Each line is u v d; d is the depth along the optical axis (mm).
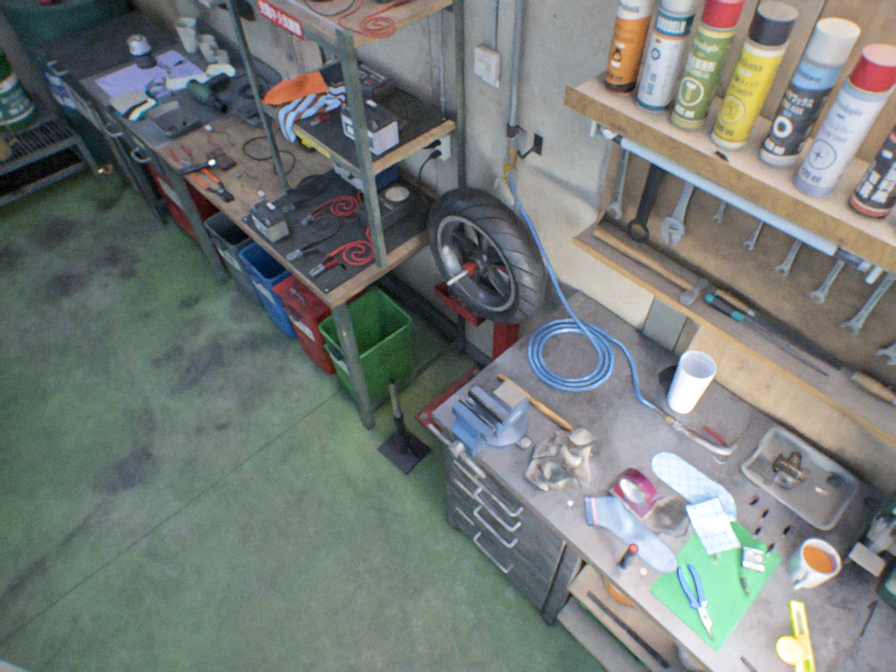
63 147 3416
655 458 1629
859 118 969
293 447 2598
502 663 2101
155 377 2816
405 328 2441
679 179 1449
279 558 2318
